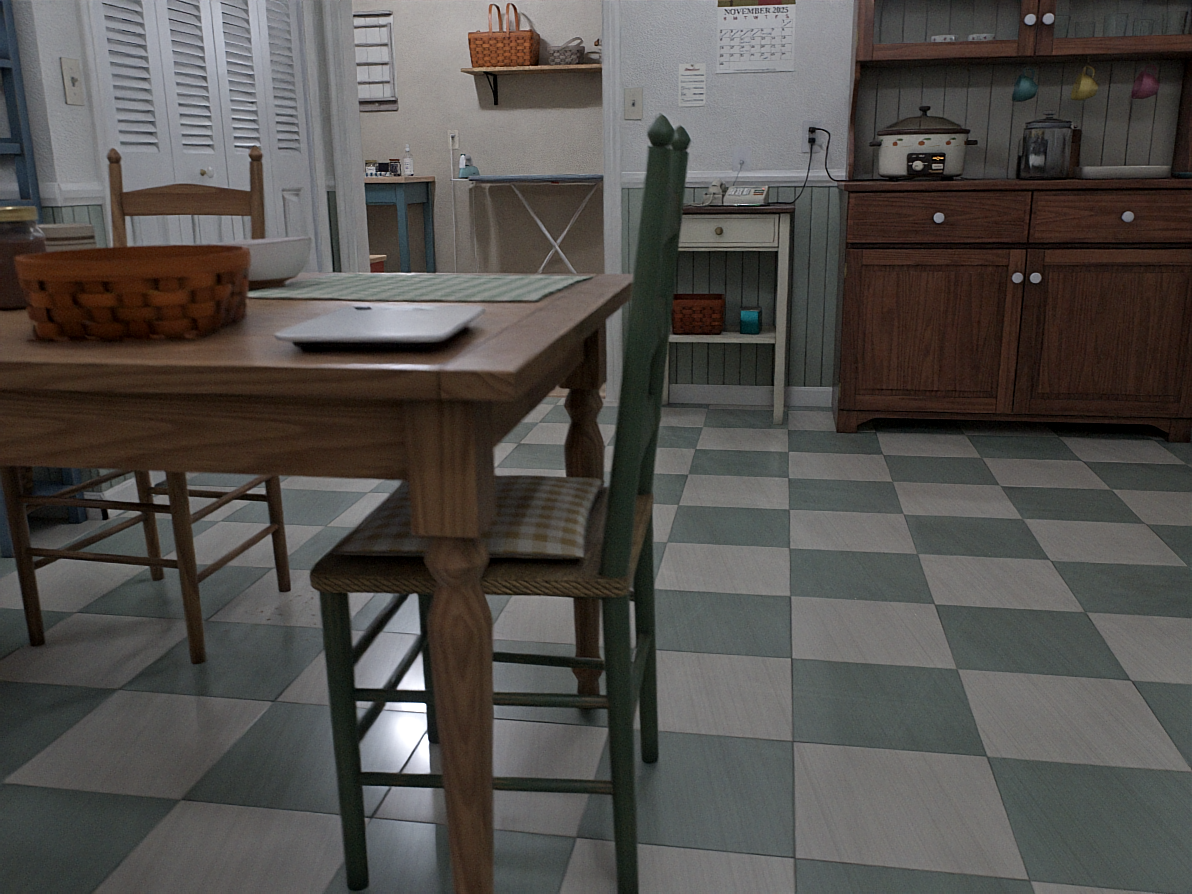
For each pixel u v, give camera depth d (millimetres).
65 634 2170
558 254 6712
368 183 6730
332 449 1033
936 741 1725
